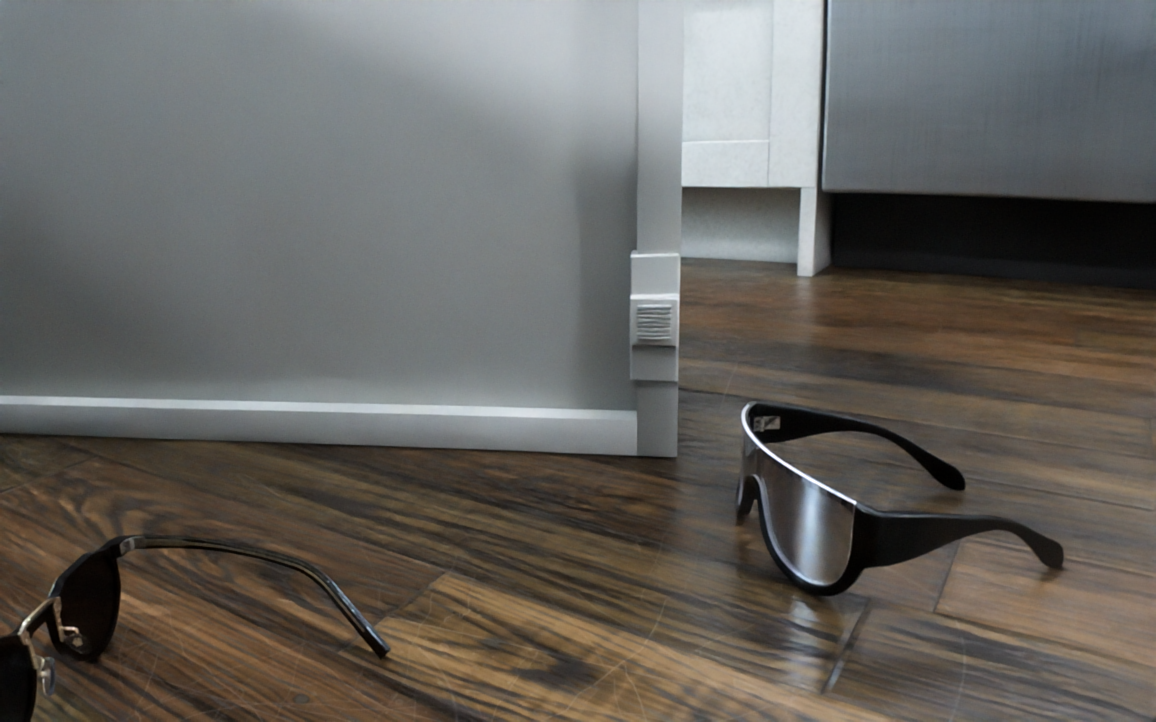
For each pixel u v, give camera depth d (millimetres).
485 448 603
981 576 414
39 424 688
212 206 619
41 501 569
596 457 582
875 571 427
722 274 1128
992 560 427
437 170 574
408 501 534
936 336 805
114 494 572
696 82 1114
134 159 623
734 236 1209
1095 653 349
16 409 689
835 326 858
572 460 580
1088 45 839
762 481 443
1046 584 401
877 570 428
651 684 357
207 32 585
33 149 640
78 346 679
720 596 416
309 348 633
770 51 1051
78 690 374
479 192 572
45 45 615
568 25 530
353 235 601
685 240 1253
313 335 629
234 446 642
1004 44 884
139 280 650
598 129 543
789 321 886
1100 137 853
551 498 527
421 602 426
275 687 370
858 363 742
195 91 598
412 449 615
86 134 627
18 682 344
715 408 659
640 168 527
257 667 384
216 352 652
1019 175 908
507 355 599
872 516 374
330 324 624
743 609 404
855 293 985
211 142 606
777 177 1076
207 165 612
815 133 1037
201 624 419
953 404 636
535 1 531
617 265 564
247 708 358
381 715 349
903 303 930
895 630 379
